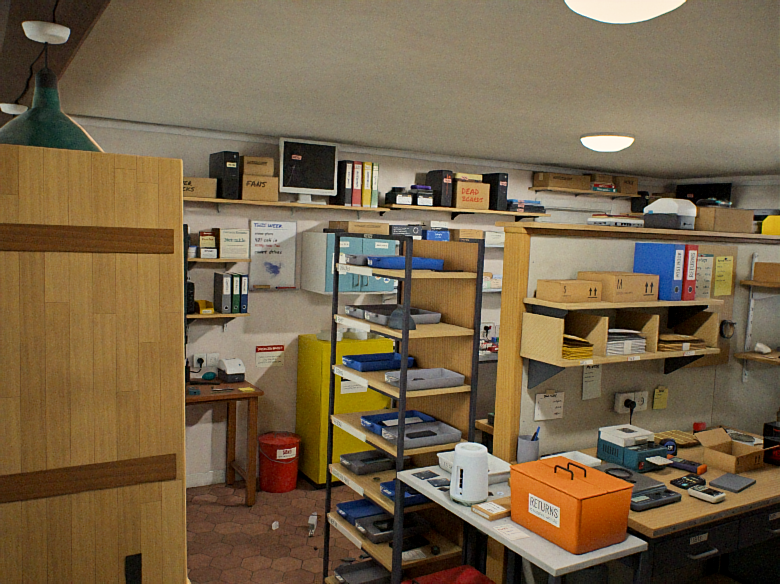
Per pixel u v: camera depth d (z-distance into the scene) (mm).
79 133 1550
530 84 2752
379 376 2966
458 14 1899
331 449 3209
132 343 1398
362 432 2937
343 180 4769
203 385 4417
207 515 4249
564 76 2588
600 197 6370
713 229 3120
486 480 2362
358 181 4800
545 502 2108
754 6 1735
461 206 5217
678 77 2528
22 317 1299
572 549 2025
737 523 2419
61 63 1933
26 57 1877
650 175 6504
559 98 3010
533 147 4761
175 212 1443
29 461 1302
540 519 2131
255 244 4736
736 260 3295
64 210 1337
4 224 1284
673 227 3013
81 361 1350
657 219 3081
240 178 4392
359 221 5136
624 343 2689
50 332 1322
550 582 1951
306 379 4836
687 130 3741
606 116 3412
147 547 1409
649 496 2334
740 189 6226
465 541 2884
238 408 4799
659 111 3218
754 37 1996
